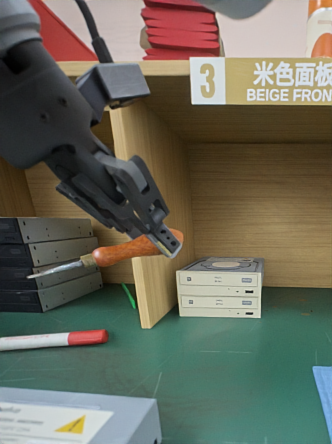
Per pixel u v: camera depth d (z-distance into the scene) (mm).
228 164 537
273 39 522
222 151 530
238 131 452
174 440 190
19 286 423
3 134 151
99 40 188
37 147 159
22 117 148
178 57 291
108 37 532
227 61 268
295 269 604
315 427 204
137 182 182
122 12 518
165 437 192
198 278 404
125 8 515
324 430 201
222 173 543
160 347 325
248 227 577
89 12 182
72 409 166
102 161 179
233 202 561
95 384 252
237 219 573
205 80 274
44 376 263
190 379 262
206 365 287
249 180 546
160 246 251
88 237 540
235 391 244
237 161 535
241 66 269
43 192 570
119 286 605
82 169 186
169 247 252
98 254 233
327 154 524
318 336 361
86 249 532
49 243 442
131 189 180
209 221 576
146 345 329
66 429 150
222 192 556
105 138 501
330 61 265
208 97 279
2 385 249
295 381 261
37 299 426
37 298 425
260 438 193
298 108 355
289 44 524
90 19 184
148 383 254
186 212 530
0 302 430
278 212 564
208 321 408
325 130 442
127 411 166
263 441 190
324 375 270
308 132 453
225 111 368
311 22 380
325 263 597
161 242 249
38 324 389
